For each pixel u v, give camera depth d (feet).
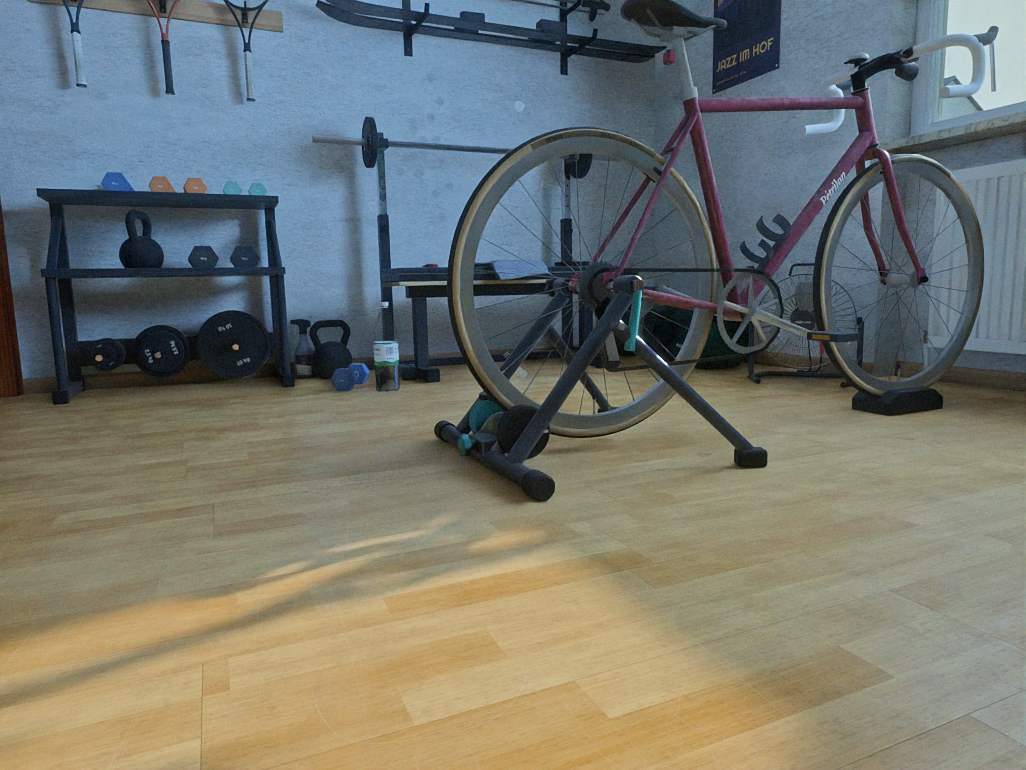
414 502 3.920
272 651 2.329
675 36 4.897
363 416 6.622
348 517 3.686
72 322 8.561
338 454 5.108
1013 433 5.305
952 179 6.282
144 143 8.905
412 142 9.755
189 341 9.128
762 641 2.323
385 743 1.844
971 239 6.509
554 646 2.321
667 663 2.202
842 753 1.766
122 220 8.905
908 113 8.119
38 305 8.641
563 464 4.680
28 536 3.502
